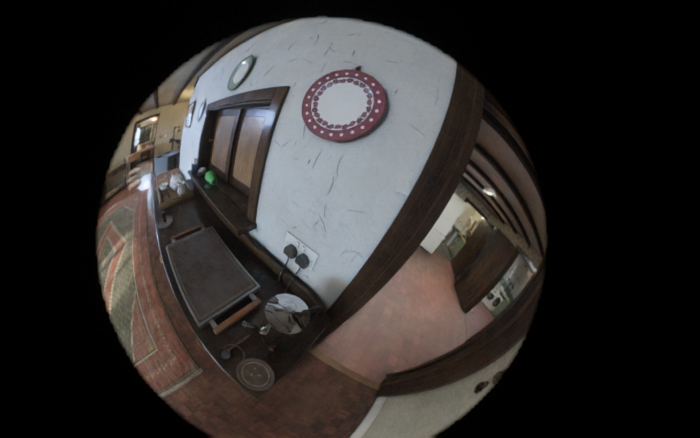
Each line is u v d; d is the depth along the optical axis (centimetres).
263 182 54.6
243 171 76.4
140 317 50.7
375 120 26.1
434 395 38.8
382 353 127.9
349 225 42.8
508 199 88.0
